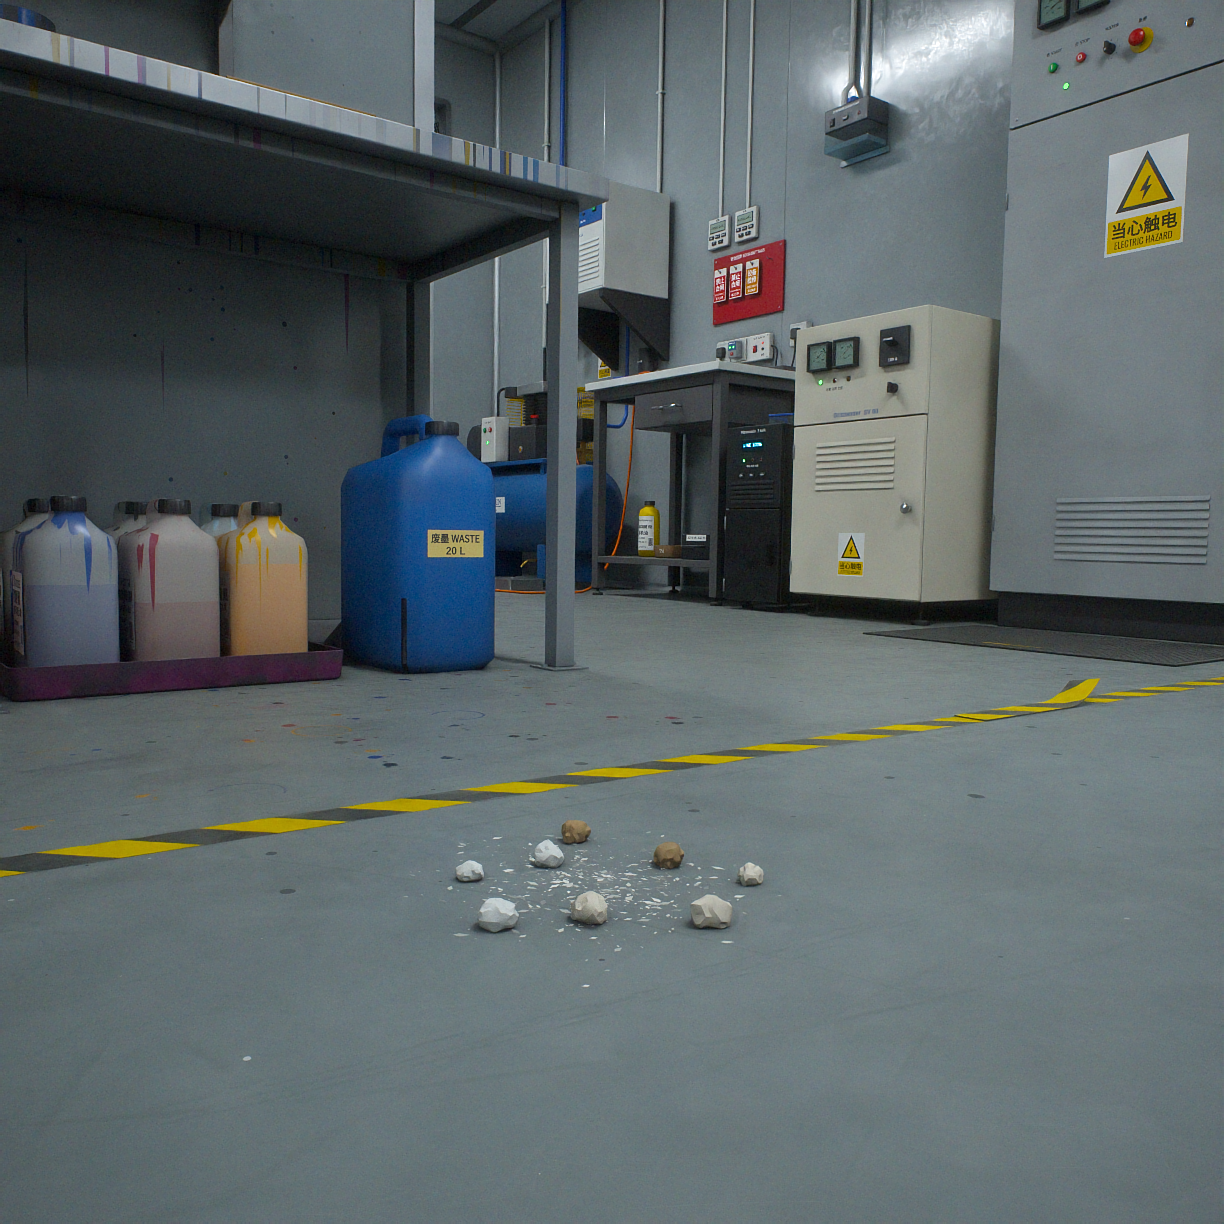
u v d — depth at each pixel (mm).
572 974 607
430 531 1861
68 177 1822
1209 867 825
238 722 1384
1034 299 2970
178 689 1643
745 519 3625
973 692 1755
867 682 1858
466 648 1921
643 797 1019
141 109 1491
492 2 5292
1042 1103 475
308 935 660
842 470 3241
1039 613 3027
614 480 4833
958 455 3100
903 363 3041
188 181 1834
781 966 623
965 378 3093
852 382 3199
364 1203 397
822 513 3311
